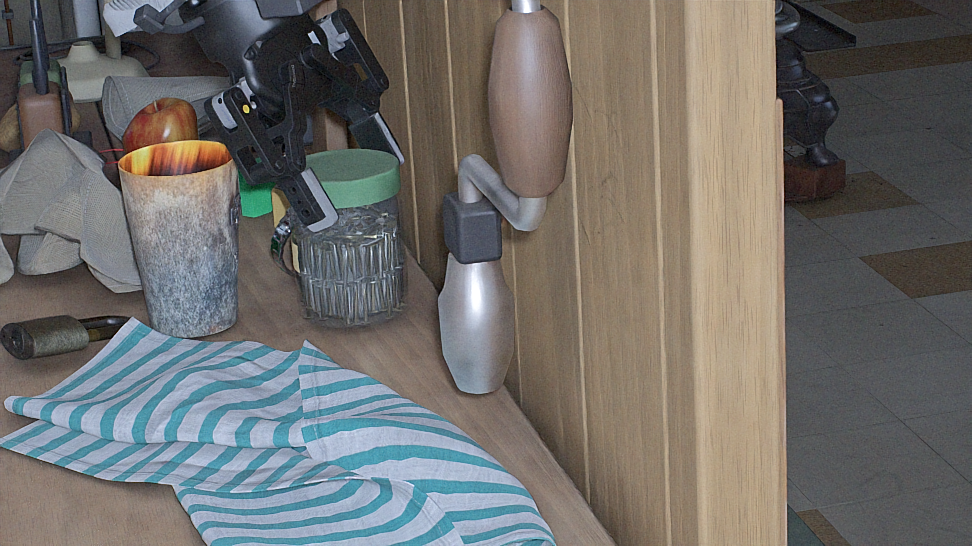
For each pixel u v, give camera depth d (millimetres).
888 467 3144
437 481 1144
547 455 1200
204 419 1213
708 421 964
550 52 956
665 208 965
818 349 3571
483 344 1129
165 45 2389
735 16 906
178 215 1353
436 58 1393
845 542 2936
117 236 1478
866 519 2995
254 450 1199
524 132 963
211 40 1336
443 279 1468
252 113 1318
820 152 4244
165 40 2411
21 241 1584
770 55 916
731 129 922
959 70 5110
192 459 1196
